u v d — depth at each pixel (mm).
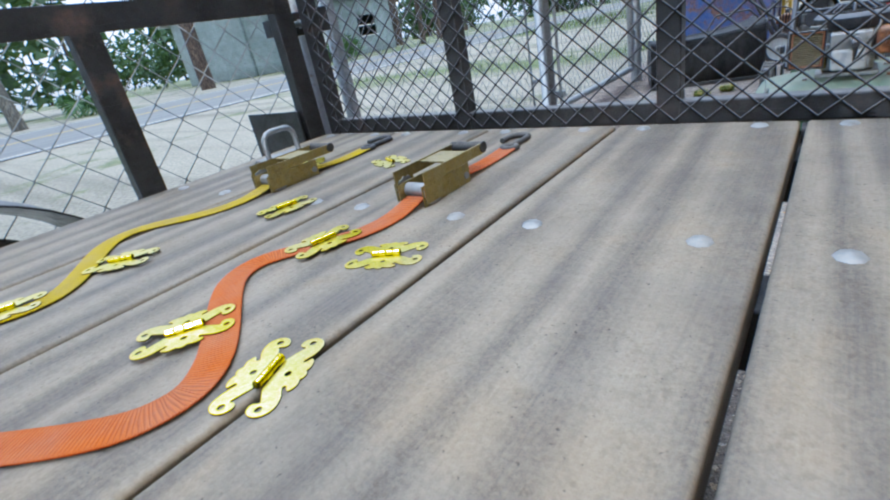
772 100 560
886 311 234
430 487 188
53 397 290
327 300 343
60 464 236
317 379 263
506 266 344
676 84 610
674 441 188
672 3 576
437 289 331
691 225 353
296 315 331
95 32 696
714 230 340
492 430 209
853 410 187
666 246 331
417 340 280
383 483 194
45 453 241
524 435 204
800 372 209
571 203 432
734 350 232
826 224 320
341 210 527
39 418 273
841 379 202
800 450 176
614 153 546
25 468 238
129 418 255
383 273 368
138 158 756
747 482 168
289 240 469
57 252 567
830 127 499
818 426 183
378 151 775
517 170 551
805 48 1597
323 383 259
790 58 1621
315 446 218
